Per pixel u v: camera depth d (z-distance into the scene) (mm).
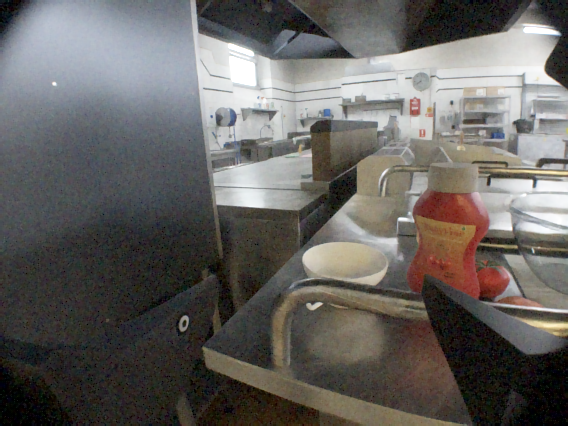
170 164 735
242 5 2746
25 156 438
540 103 5273
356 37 2431
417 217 340
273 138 6805
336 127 1097
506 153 1951
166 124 714
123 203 621
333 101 7329
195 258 840
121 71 588
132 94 619
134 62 614
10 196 421
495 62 5516
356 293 218
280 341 265
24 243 444
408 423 215
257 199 987
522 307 174
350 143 1334
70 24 475
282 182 1284
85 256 547
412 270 362
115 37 564
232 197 1043
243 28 3053
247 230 924
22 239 441
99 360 62
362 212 763
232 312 1058
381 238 580
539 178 1034
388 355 278
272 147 5293
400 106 4665
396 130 4409
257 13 2992
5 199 414
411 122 4755
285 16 3228
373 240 573
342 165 1227
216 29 2690
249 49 3156
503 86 5236
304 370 269
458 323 87
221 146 5087
